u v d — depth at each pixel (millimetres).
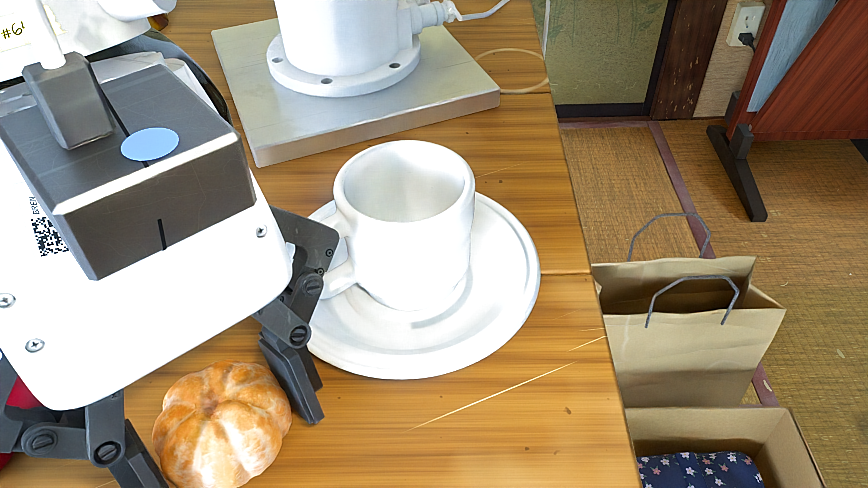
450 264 332
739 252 1359
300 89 498
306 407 292
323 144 472
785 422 845
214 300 244
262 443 278
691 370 933
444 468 301
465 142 482
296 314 284
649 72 1634
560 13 1526
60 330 214
